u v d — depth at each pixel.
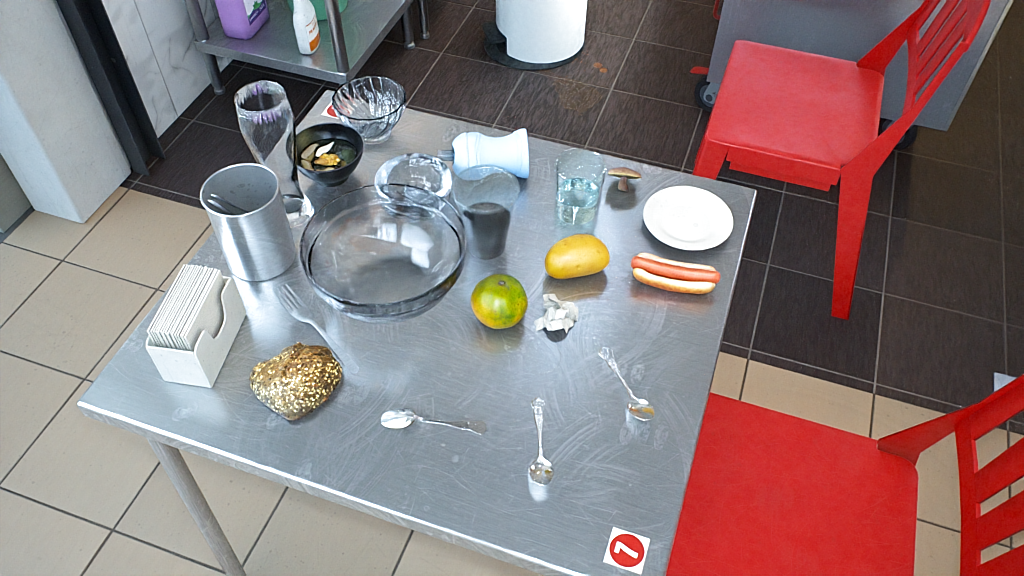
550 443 1.081
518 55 2.827
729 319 2.160
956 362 2.077
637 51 2.904
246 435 1.087
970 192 2.463
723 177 2.502
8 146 2.197
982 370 2.062
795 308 2.184
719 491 1.380
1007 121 2.670
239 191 1.244
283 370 1.106
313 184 1.386
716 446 1.432
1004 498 1.846
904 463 1.410
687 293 1.240
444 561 1.752
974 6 1.661
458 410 1.112
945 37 1.770
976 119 2.676
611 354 1.167
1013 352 2.097
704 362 1.162
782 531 1.338
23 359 2.076
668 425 1.098
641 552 0.988
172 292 1.103
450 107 2.705
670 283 1.218
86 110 2.262
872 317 2.166
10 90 2.017
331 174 1.319
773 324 2.150
